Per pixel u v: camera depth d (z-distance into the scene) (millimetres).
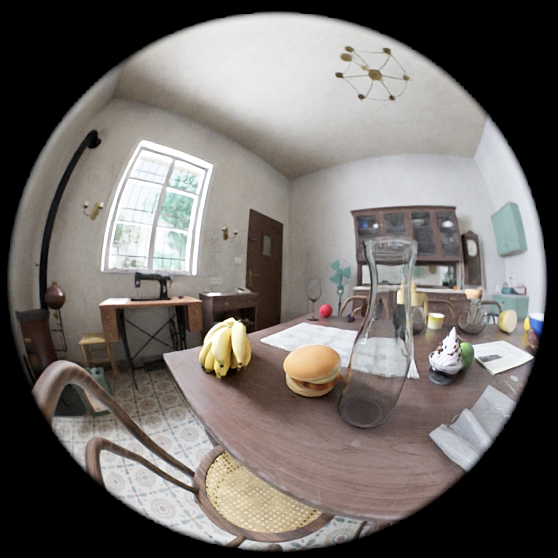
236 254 2110
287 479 64
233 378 270
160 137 930
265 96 960
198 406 170
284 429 146
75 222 447
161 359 1237
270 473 72
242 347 228
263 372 304
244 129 1578
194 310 1213
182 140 1177
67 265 434
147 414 516
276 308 2868
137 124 590
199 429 575
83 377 51
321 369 217
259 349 427
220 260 1908
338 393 219
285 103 1084
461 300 885
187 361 304
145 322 1153
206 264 1749
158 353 1228
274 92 893
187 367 278
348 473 59
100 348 692
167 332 1346
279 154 2236
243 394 222
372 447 86
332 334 547
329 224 2556
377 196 1956
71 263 475
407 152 1372
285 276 3065
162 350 1272
